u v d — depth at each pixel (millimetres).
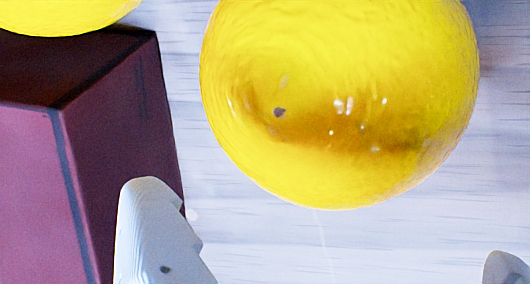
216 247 303
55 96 235
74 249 250
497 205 259
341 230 282
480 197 259
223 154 283
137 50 260
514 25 232
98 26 214
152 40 268
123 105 257
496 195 257
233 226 296
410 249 276
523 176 251
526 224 258
